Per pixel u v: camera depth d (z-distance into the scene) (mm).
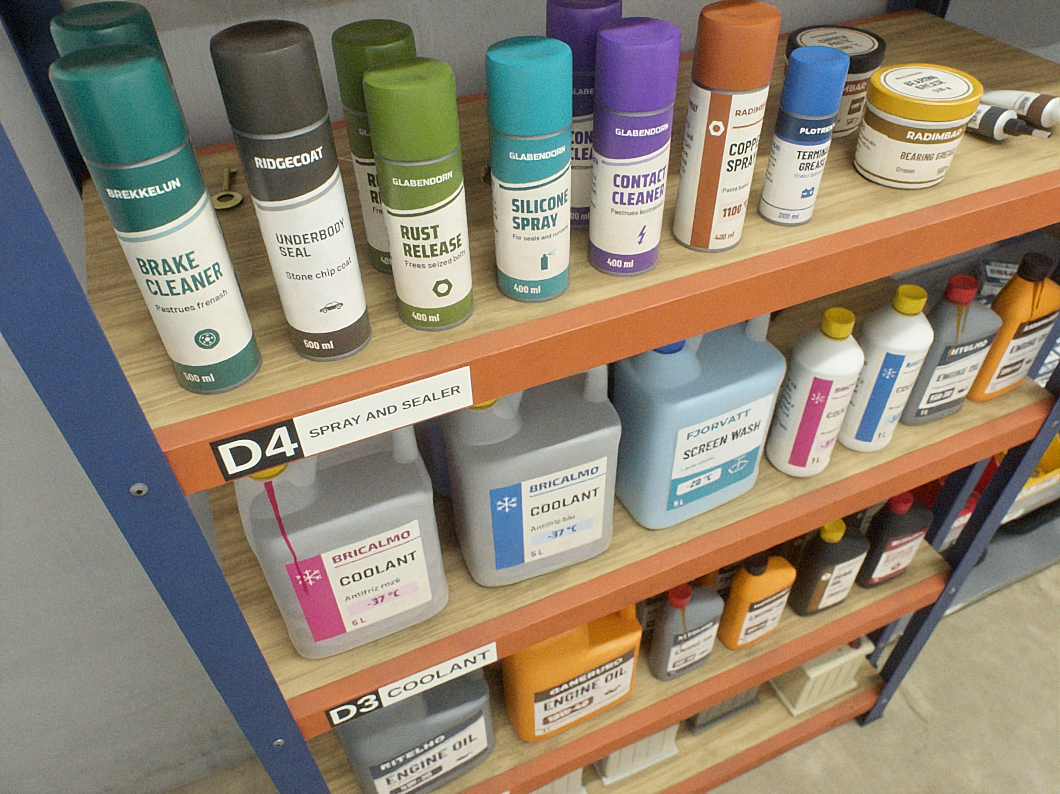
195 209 512
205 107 904
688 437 903
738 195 689
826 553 1288
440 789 1208
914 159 773
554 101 560
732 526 1016
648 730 1293
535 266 648
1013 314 1064
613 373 1029
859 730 1819
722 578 1350
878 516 1346
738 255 719
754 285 703
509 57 549
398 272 622
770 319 1322
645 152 620
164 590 637
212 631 692
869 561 1400
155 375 615
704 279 693
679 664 1296
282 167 511
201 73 881
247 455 588
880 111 765
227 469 589
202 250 528
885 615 1417
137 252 514
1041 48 1405
